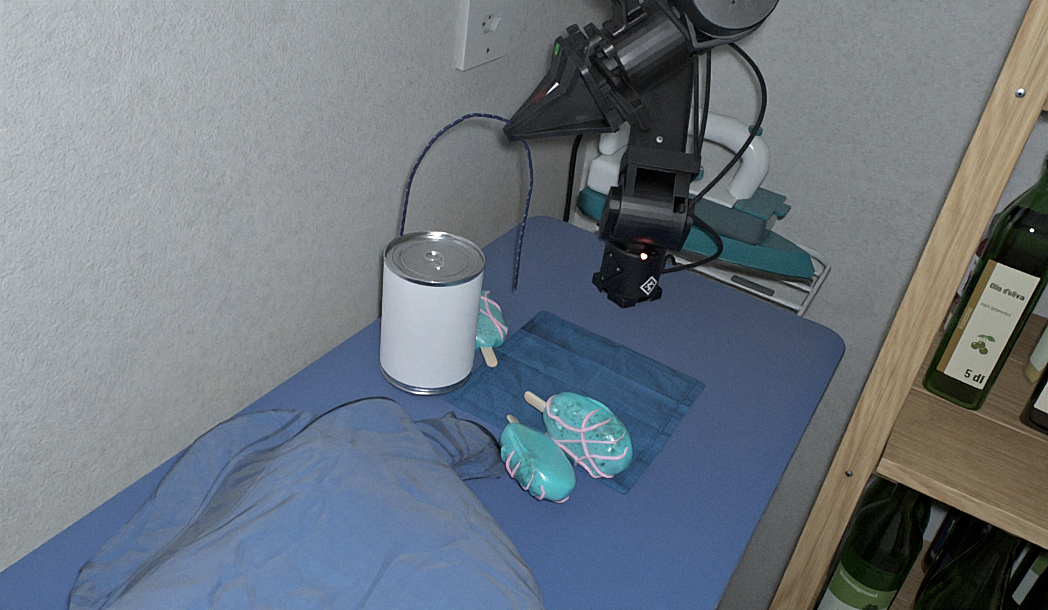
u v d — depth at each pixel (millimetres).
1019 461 801
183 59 586
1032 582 1100
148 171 596
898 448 791
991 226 975
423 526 482
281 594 417
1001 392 891
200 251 667
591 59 661
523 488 621
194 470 537
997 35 950
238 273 714
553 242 978
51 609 518
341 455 502
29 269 545
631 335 846
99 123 549
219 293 704
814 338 888
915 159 1044
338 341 883
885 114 1041
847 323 1172
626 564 609
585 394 757
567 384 766
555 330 833
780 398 795
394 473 515
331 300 845
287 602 414
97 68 533
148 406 682
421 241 724
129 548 509
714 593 598
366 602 432
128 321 631
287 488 479
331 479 483
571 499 653
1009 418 855
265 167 695
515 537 615
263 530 453
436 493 517
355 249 848
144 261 623
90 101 538
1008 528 744
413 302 678
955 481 764
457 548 476
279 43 657
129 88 558
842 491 810
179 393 707
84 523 572
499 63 954
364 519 470
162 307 655
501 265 920
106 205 577
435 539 476
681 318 884
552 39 1041
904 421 826
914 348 720
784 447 738
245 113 654
